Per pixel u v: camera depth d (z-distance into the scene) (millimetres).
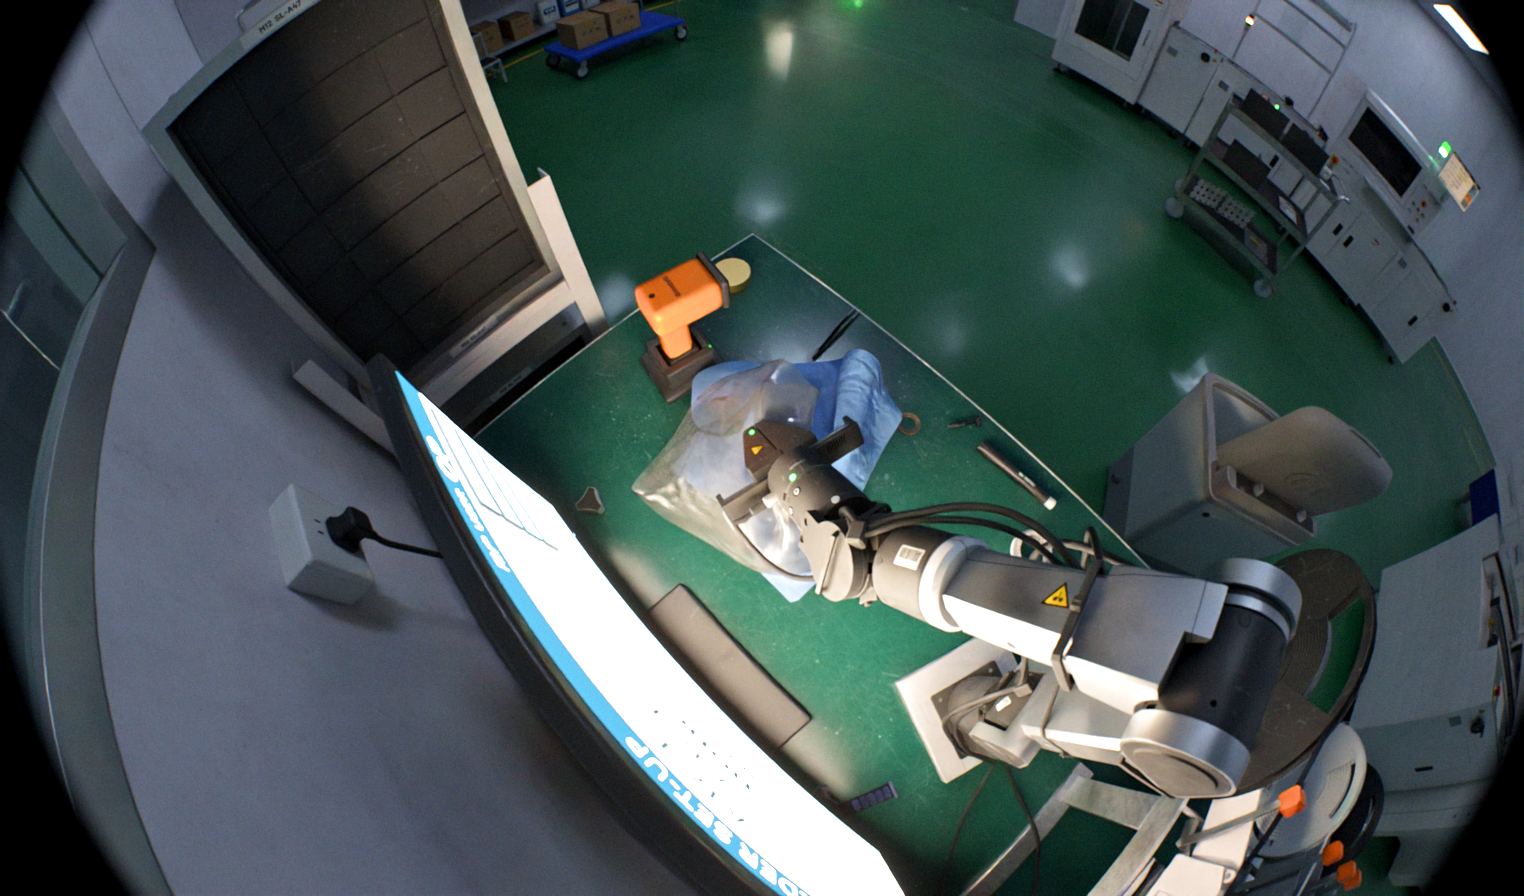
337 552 295
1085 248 1918
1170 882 197
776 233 1875
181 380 200
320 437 438
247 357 333
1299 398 1582
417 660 360
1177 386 1585
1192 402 987
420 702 315
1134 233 2013
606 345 715
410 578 463
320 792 142
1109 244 1949
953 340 1647
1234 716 104
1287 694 246
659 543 583
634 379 688
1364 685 783
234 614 168
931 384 688
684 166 2101
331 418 496
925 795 443
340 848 122
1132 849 254
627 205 1972
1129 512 1171
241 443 268
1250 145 2133
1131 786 416
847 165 2108
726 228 1889
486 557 202
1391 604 854
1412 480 1321
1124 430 1492
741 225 1897
